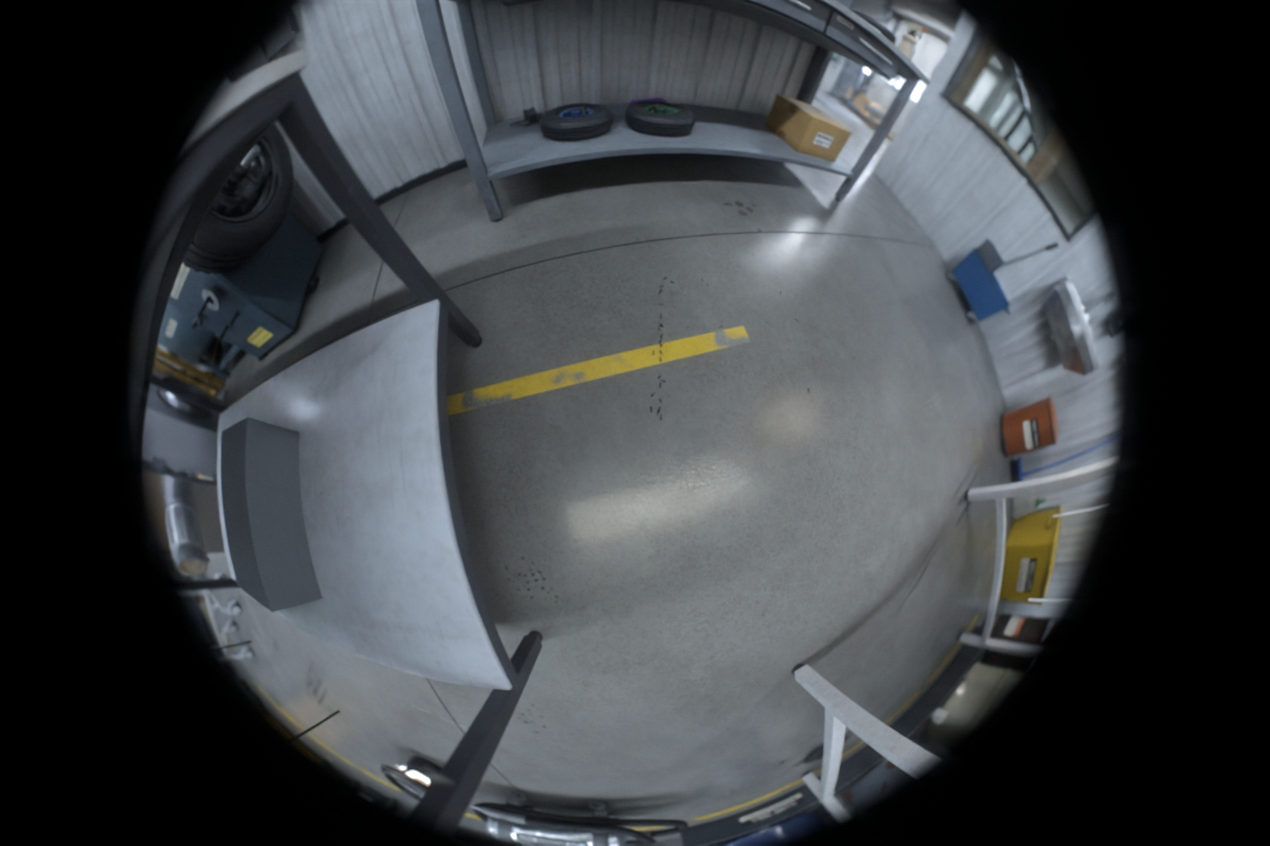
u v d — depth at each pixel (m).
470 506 0.538
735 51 0.635
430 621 0.262
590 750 0.280
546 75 0.688
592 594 0.489
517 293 0.724
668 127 0.691
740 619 0.466
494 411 0.615
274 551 0.158
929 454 0.603
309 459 0.323
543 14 0.399
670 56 0.679
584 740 0.300
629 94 0.866
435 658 0.232
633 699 0.377
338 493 0.313
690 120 0.690
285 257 0.525
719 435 0.619
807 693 0.341
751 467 0.596
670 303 0.729
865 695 0.274
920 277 0.916
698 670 0.414
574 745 0.287
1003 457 0.578
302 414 0.351
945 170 0.704
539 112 0.832
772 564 0.515
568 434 0.607
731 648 0.436
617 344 0.683
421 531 0.317
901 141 0.926
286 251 0.524
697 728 0.324
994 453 0.591
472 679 0.227
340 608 0.223
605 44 0.596
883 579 0.469
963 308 0.911
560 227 0.815
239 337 0.401
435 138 0.764
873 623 0.413
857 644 0.391
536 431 0.606
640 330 0.698
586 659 0.424
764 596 0.486
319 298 0.720
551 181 0.910
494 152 0.693
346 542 0.283
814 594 0.478
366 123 0.496
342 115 0.384
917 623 0.367
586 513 0.552
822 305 0.765
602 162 0.967
